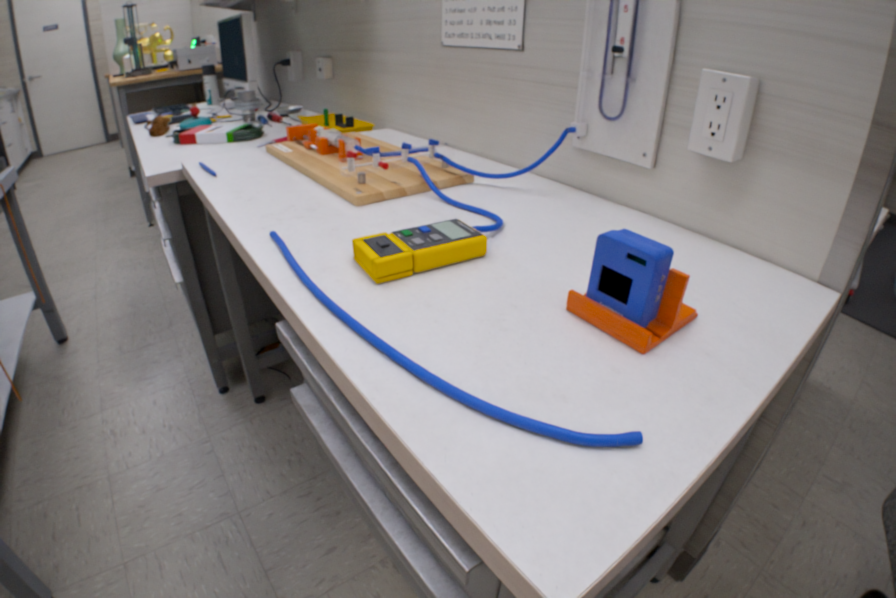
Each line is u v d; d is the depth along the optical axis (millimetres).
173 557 933
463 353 422
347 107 1540
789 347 435
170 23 3322
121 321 1757
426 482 315
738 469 743
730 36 560
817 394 1453
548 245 635
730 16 549
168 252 1413
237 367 1546
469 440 333
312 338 445
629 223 721
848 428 1299
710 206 670
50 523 947
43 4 3990
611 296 448
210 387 1450
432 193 818
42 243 2452
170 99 3599
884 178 458
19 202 3199
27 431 1198
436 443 329
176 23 3351
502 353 423
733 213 643
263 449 1242
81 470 1107
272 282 529
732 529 1027
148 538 965
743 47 551
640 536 263
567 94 822
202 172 946
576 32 761
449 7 988
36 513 963
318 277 541
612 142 762
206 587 882
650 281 404
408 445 327
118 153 4547
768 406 672
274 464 1200
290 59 1725
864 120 458
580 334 452
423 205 762
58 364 1491
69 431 1224
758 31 527
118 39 2847
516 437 336
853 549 927
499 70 938
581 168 851
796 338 449
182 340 1665
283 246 592
